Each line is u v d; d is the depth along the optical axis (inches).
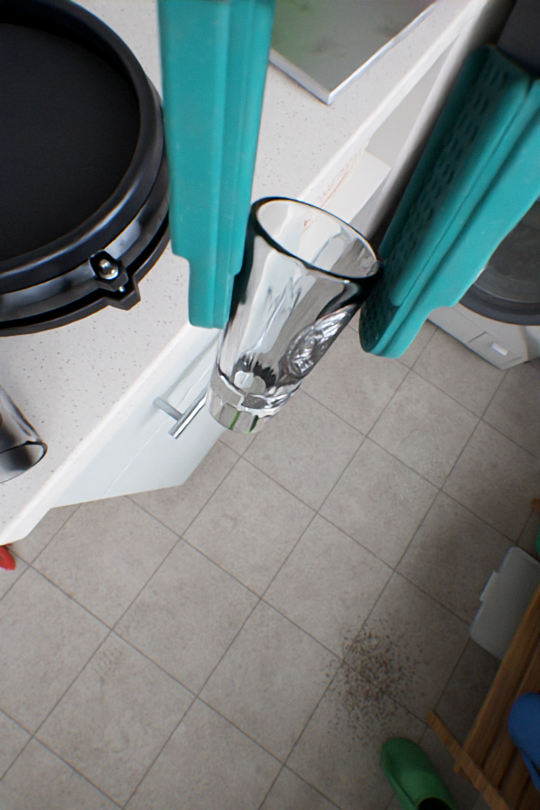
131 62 8.85
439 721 38.62
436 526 45.25
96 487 15.19
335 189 28.62
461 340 50.29
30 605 38.99
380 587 43.00
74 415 9.74
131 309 10.56
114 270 8.57
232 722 38.50
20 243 8.42
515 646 36.75
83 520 41.35
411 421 47.97
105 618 39.43
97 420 9.78
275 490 44.24
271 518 43.47
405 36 13.96
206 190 2.87
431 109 30.51
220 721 38.41
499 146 2.58
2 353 9.91
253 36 2.17
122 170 9.12
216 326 4.19
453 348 50.99
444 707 40.87
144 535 41.65
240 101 2.42
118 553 40.96
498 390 50.26
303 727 39.06
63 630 38.79
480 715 35.21
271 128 12.51
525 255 45.33
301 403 46.99
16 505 9.12
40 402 9.73
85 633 38.93
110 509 41.89
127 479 18.60
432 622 42.72
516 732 33.97
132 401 10.43
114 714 37.61
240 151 2.67
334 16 13.35
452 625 42.88
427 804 37.24
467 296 41.01
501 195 2.82
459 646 42.44
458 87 3.03
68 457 9.51
